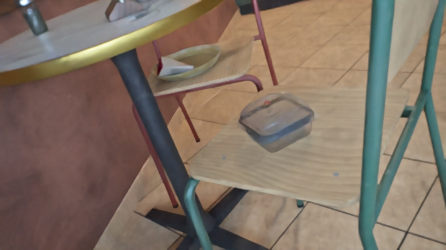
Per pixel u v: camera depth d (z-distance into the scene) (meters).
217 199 1.396
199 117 1.994
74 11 1.094
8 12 1.055
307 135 0.756
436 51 0.753
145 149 1.625
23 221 1.005
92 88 1.350
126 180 1.464
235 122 0.884
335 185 0.615
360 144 0.685
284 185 0.650
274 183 0.662
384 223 1.091
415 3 0.448
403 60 0.469
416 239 1.017
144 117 0.994
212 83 1.145
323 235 1.117
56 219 1.111
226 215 1.277
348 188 0.601
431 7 0.526
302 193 0.621
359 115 0.763
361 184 0.494
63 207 1.143
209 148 0.820
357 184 0.602
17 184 1.004
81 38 0.715
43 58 0.660
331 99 0.848
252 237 1.189
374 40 0.379
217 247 1.196
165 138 1.032
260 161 0.728
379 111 0.421
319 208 1.211
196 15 0.691
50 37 0.827
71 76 1.257
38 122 1.099
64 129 1.193
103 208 1.315
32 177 1.052
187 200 0.764
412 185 1.182
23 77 0.651
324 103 0.842
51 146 1.133
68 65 0.632
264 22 3.106
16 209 0.990
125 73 0.932
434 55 0.756
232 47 1.348
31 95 1.089
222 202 1.297
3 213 0.954
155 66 1.328
